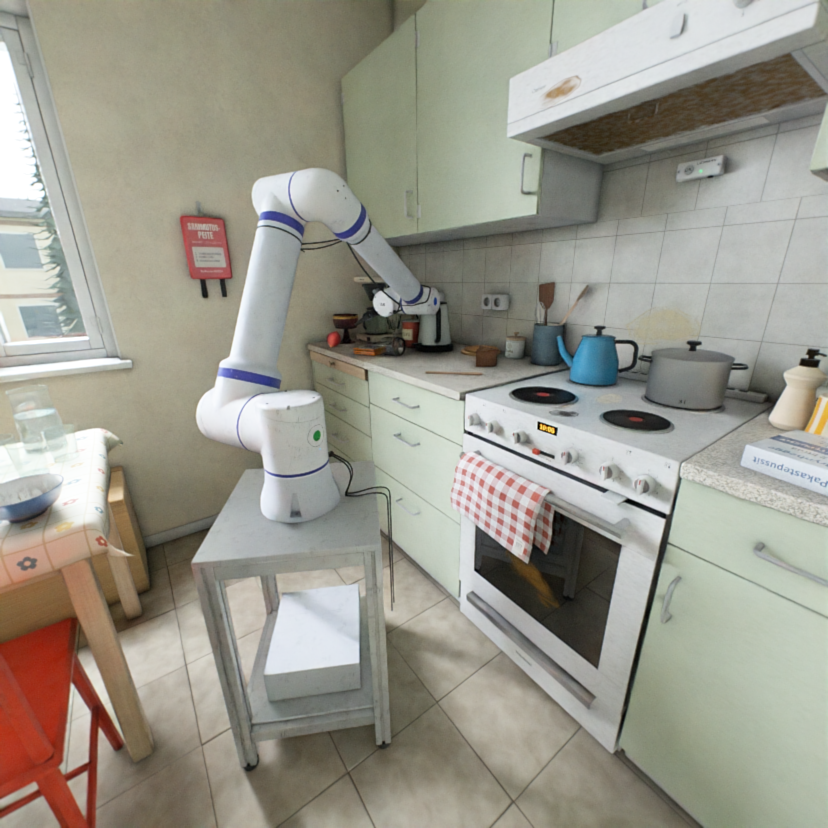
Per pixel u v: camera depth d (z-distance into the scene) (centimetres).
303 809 96.2
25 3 129.1
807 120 91.9
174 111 156.0
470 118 129.9
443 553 147.5
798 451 66.5
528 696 121.6
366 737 111.1
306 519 94.9
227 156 170.0
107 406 167.9
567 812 95.1
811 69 70.5
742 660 72.4
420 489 151.5
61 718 74.1
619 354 138.4
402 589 163.9
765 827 75.1
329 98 187.7
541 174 114.8
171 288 170.4
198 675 129.1
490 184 128.8
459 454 127.6
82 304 163.9
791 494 61.1
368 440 179.3
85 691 98.1
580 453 90.9
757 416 94.8
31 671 82.7
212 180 169.1
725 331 112.6
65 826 71.7
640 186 122.5
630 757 105.0
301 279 201.9
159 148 156.2
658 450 79.0
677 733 85.8
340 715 103.6
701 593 75.8
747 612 70.2
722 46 66.4
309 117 184.8
